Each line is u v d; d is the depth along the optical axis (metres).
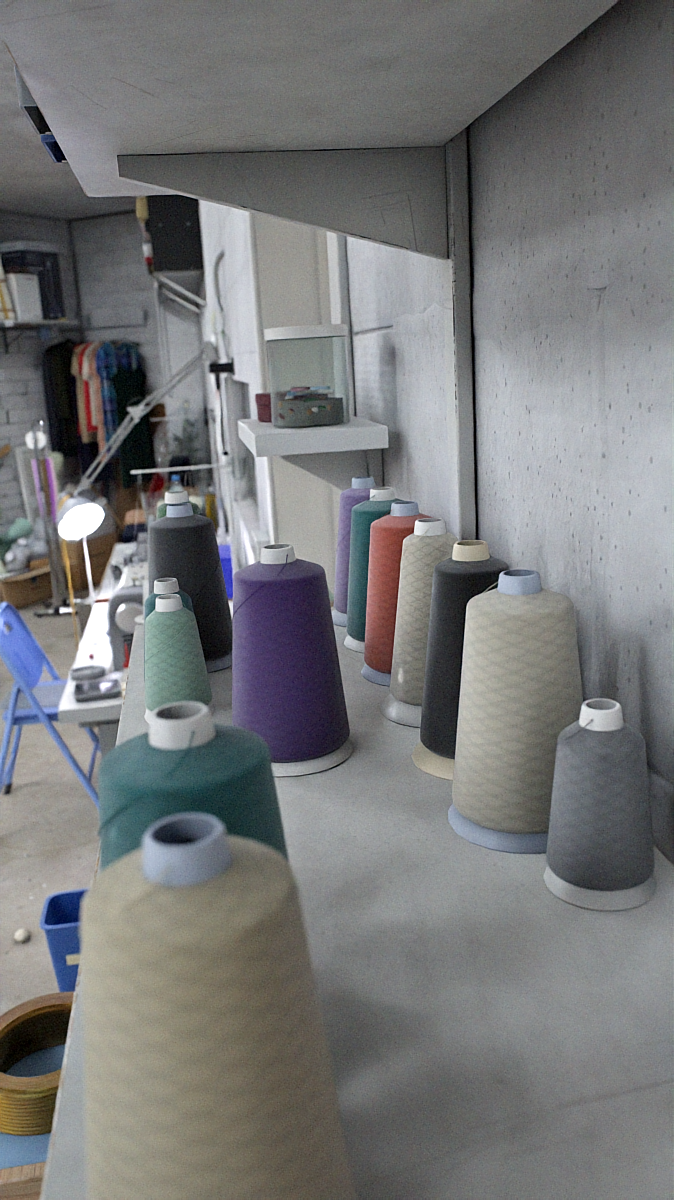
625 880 0.349
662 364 0.382
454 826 0.416
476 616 0.392
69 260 7.835
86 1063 0.196
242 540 3.607
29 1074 1.087
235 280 2.812
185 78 0.423
